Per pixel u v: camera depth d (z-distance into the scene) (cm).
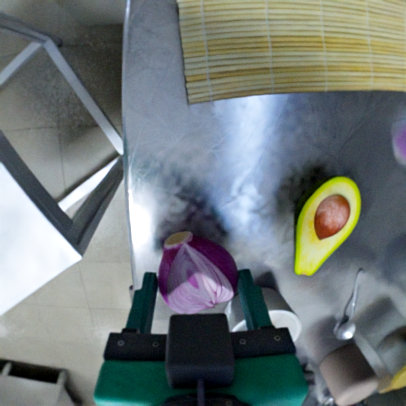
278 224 26.1
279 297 27.4
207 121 21.4
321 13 17.9
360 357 34.6
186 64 18.3
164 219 24.4
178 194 23.6
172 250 20.6
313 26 18.4
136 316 17.6
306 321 32.8
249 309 18.4
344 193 22.0
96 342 148.1
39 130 97.9
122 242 122.9
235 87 19.6
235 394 11.0
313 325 33.4
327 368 36.1
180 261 20.8
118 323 143.0
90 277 128.5
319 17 18.1
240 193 24.3
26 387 131.1
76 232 38.1
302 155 23.6
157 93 20.1
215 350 11.3
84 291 131.8
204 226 25.2
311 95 21.5
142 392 11.0
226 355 11.1
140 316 17.6
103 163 107.5
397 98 22.3
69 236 35.9
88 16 66.0
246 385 11.4
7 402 115.6
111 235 120.8
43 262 35.5
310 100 21.7
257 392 11.0
